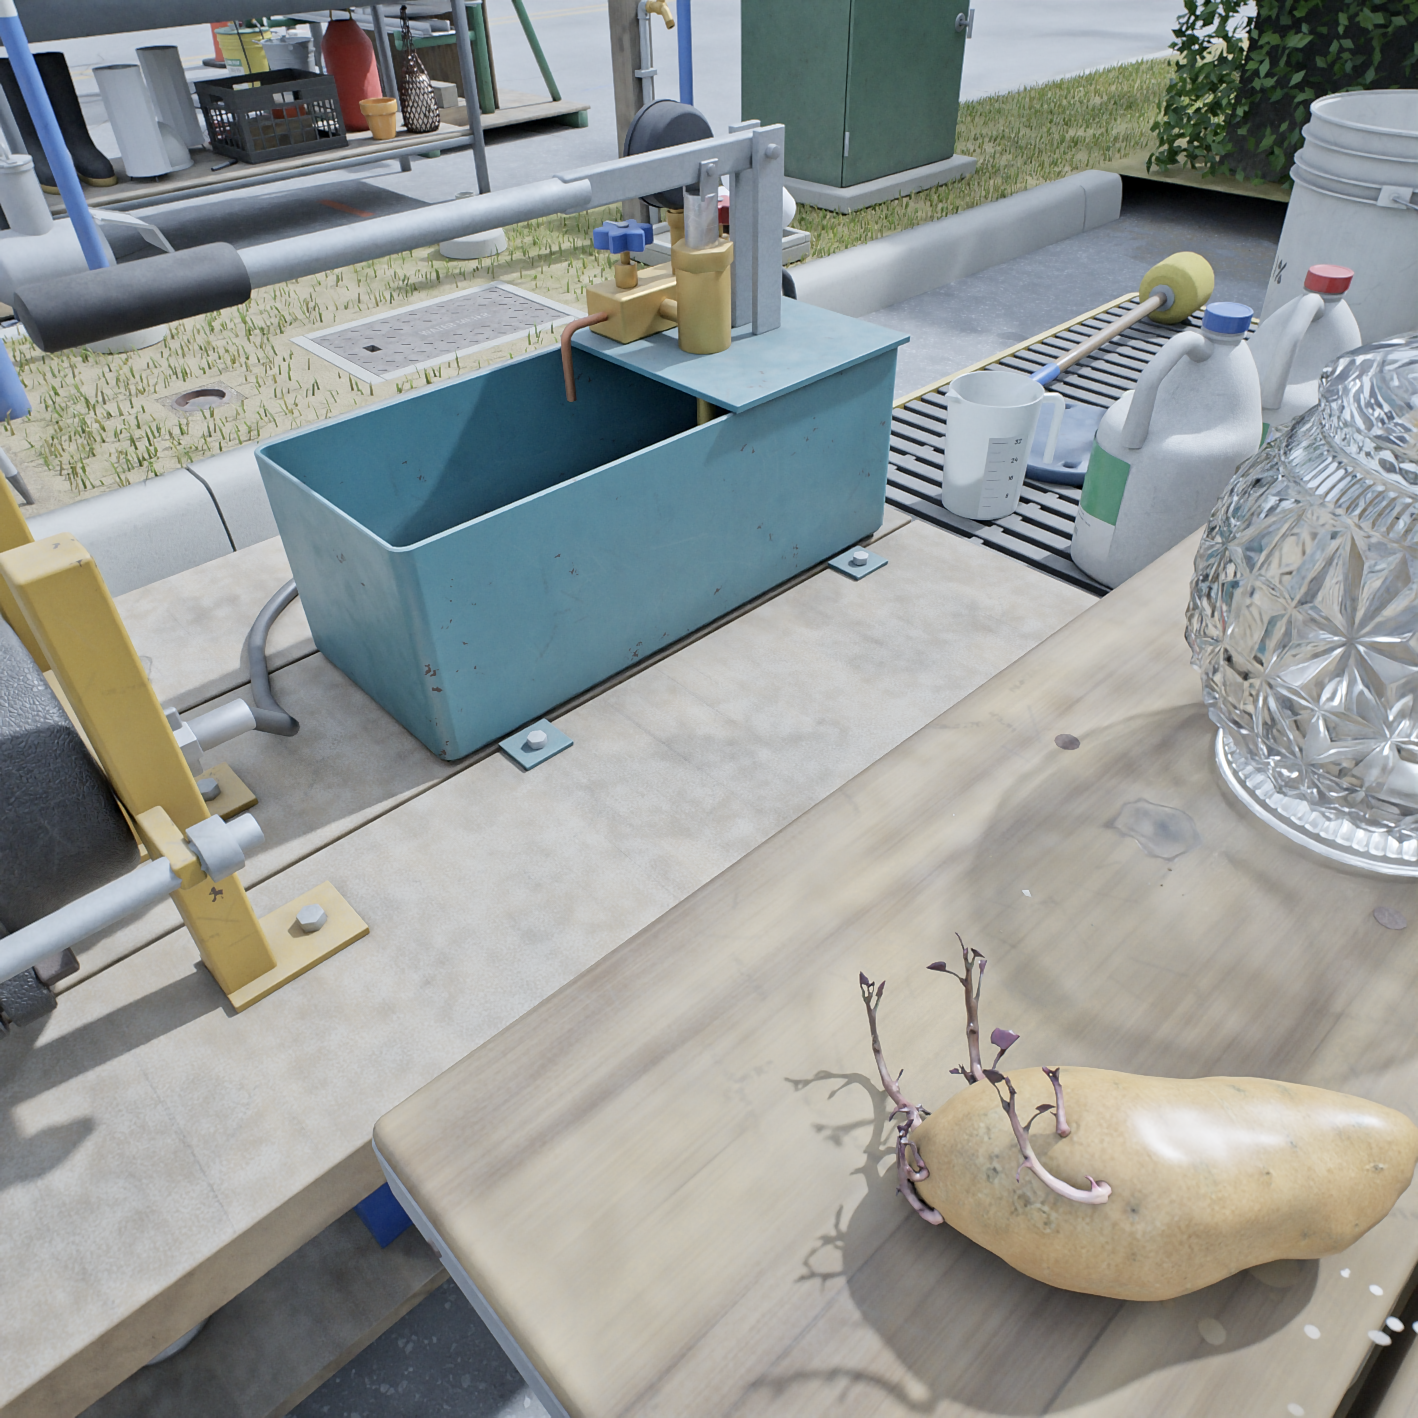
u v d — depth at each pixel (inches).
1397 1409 9.53
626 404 36.63
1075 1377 9.78
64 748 18.79
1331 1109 10.01
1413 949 13.41
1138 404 41.52
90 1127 20.52
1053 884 14.40
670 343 32.90
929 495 53.73
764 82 141.10
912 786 15.98
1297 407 44.89
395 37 192.80
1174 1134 9.50
